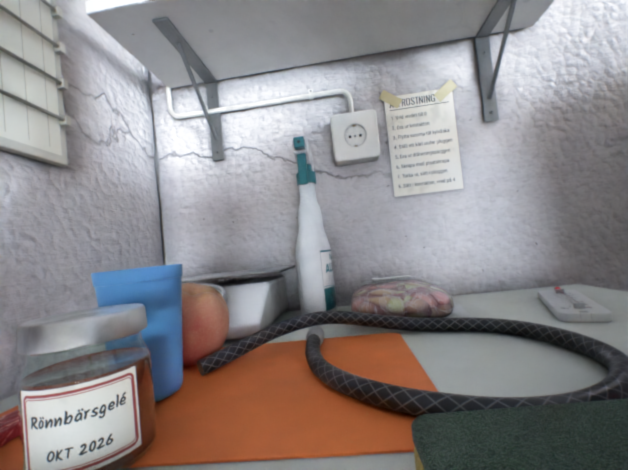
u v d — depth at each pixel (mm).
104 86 525
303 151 496
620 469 90
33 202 383
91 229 467
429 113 593
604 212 564
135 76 610
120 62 570
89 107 487
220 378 284
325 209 617
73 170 445
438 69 600
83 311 200
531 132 581
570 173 572
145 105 632
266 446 174
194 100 647
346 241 609
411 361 273
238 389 255
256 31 510
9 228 352
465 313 425
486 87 581
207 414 219
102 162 500
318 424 190
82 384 155
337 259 611
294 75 627
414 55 606
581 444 102
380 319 363
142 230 582
